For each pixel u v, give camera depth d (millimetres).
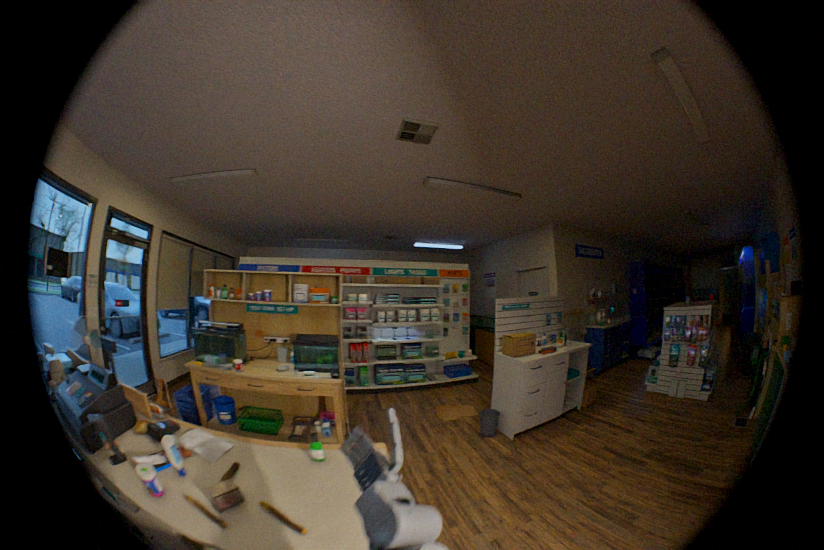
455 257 7090
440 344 4106
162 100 652
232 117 1144
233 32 502
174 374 2147
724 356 1519
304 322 2224
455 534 834
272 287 2167
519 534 730
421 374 3582
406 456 1800
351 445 419
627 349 3580
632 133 1165
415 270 4065
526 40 727
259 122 1289
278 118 1301
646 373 2599
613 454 1200
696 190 1487
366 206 3222
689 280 4902
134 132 716
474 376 3787
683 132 831
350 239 5175
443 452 1857
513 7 544
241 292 1964
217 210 2801
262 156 1737
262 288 2136
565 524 682
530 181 2341
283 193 2587
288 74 933
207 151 1423
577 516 708
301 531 296
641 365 3006
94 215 714
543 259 3906
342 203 3071
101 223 849
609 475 969
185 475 301
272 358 2067
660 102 723
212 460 449
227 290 1928
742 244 2300
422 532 196
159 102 648
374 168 2192
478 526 883
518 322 2567
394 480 308
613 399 2212
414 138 1691
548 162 1907
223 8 324
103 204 834
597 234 4089
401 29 745
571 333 3596
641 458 948
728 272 3047
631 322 3589
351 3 559
